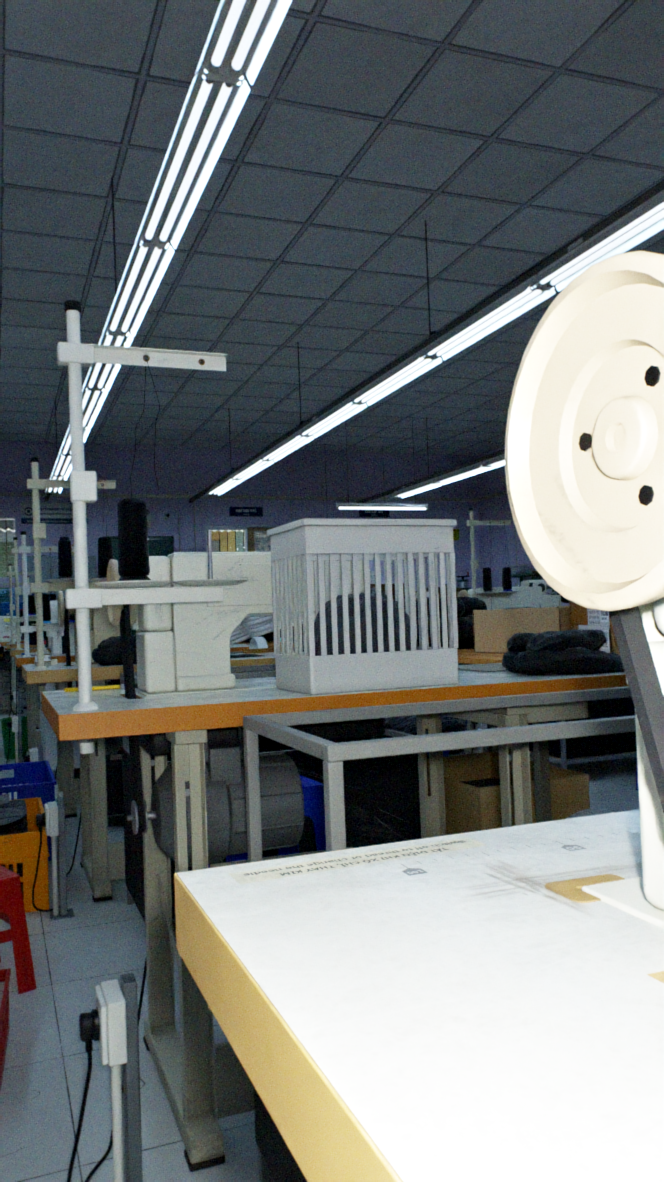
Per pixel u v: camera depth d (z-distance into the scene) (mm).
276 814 1612
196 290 6560
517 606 5348
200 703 1471
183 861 1526
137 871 2586
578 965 338
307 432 7607
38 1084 1744
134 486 12089
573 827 549
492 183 5096
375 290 6697
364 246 5892
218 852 1585
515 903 411
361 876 462
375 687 1591
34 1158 1503
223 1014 380
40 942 2524
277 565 1802
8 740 6083
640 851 490
